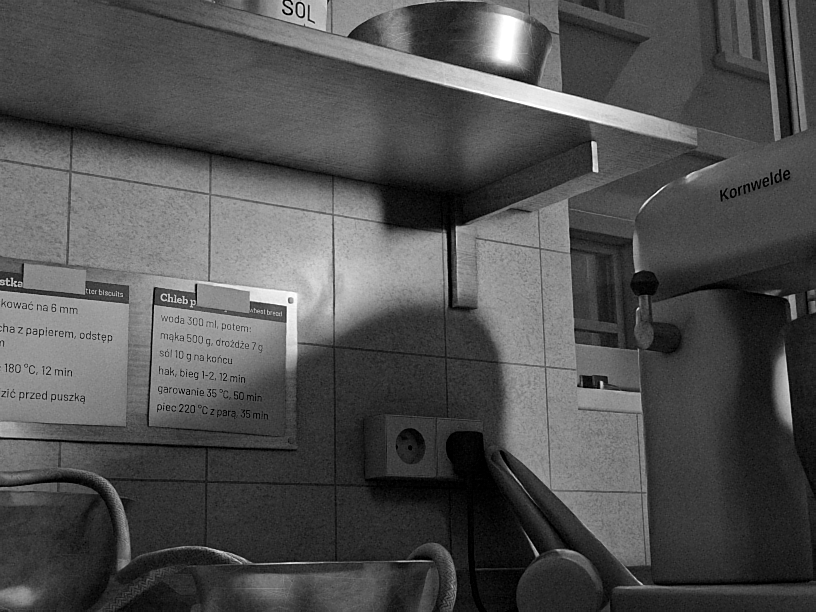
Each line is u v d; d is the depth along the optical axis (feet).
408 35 4.098
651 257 3.990
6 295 3.811
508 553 4.725
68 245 3.972
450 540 4.587
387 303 4.628
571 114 4.052
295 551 4.221
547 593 3.342
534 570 3.359
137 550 3.911
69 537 2.872
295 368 4.340
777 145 3.644
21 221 3.900
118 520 2.855
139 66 3.578
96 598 3.065
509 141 4.268
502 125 4.114
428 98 3.867
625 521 5.091
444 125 4.102
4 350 3.776
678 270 3.881
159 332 4.072
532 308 5.025
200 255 4.230
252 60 3.554
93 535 2.944
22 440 3.774
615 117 4.166
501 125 4.114
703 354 3.789
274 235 4.409
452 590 2.453
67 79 3.660
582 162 4.295
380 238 4.666
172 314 4.110
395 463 4.346
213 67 3.597
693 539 3.741
